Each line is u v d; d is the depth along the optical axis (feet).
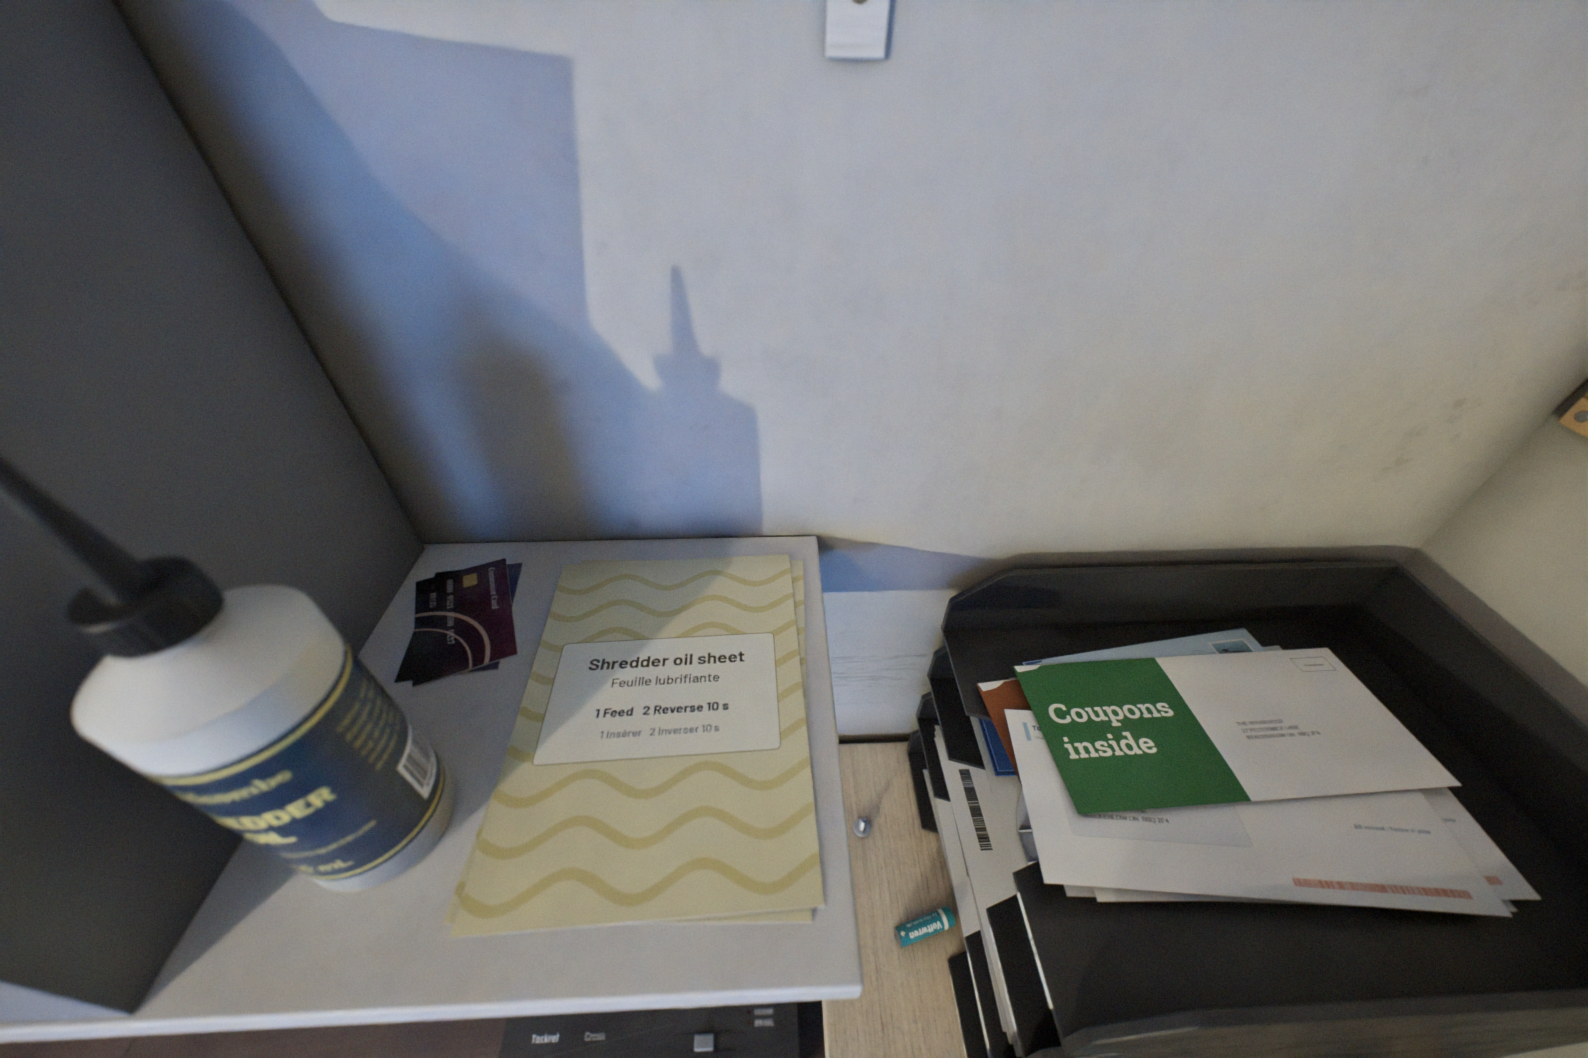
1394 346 1.100
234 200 0.861
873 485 1.269
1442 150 0.885
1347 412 1.195
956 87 0.808
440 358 1.036
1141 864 1.045
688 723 0.986
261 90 0.778
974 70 0.796
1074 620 1.483
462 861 0.829
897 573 1.459
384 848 0.761
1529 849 1.109
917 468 1.244
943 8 0.752
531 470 1.205
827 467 1.232
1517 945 0.994
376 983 0.725
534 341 1.023
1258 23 0.776
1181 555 1.460
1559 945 0.995
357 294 0.957
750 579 1.237
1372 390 1.162
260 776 0.597
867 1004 1.440
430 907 0.787
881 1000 1.446
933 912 1.555
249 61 0.758
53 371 0.633
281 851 0.689
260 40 0.745
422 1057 3.166
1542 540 1.241
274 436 0.914
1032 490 1.298
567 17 0.743
